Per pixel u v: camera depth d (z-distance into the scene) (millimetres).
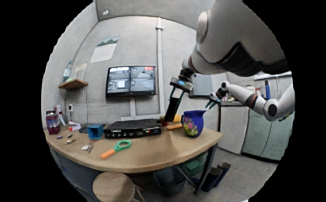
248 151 417
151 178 539
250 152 379
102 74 484
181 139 295
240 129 644
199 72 155
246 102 204
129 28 543
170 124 551
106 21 339
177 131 396
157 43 693
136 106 614
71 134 133
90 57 391
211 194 192
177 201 206
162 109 677
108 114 513
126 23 509
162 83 683
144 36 630
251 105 176
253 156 316
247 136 512
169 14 629
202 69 123
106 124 499
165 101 713
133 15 517
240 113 671
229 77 1214
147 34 643
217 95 388
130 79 528
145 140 297
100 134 255
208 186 264
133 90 538
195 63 126
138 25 585
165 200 226
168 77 731
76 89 344
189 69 212
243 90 220
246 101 202
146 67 576
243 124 609
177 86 352
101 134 278
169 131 406
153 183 460
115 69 475
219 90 371
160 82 676
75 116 333
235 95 270
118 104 553
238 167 359
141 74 561
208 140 245
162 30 721
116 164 120
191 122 283
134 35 582
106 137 258
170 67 743
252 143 402
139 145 250
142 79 565
